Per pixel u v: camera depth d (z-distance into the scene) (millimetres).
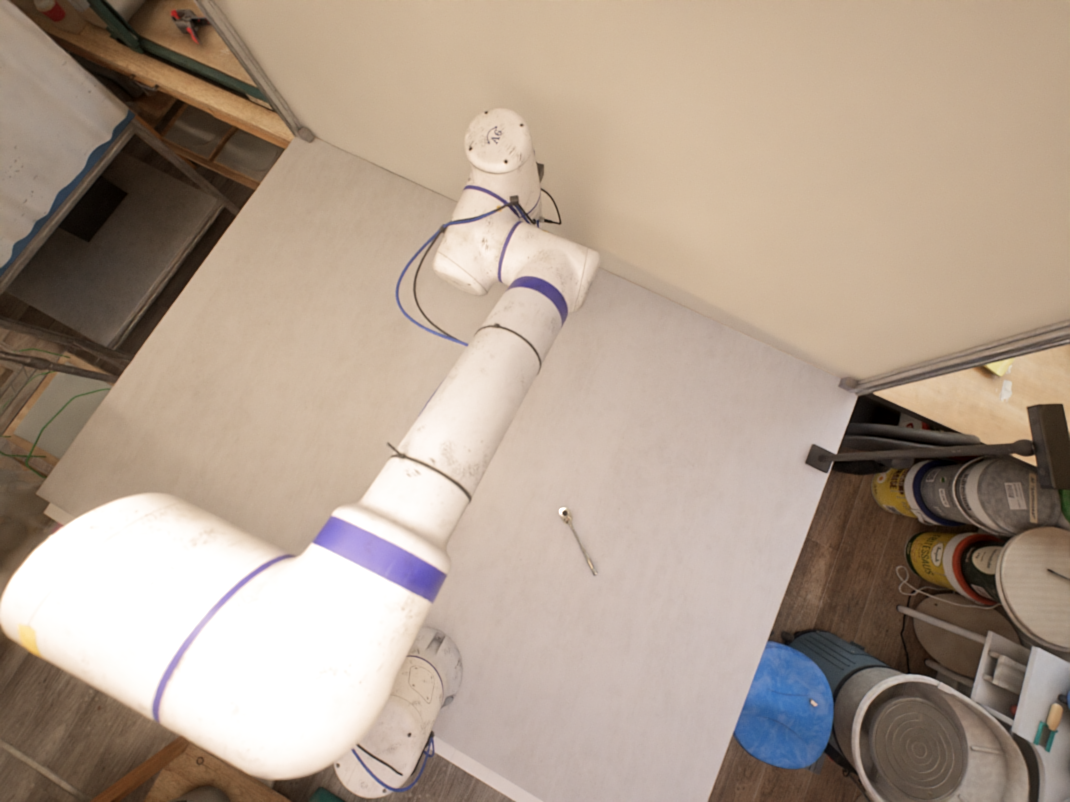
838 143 566
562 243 584
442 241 606
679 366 1106
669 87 606
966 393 1257
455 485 392
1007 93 440
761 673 1302
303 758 273
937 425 1255
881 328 854
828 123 549
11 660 1810
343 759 686
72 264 1927
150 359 1124
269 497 1049
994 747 1293
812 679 1302
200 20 1327
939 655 1689
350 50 849
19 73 1252
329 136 1214
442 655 919
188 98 1370
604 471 1054
